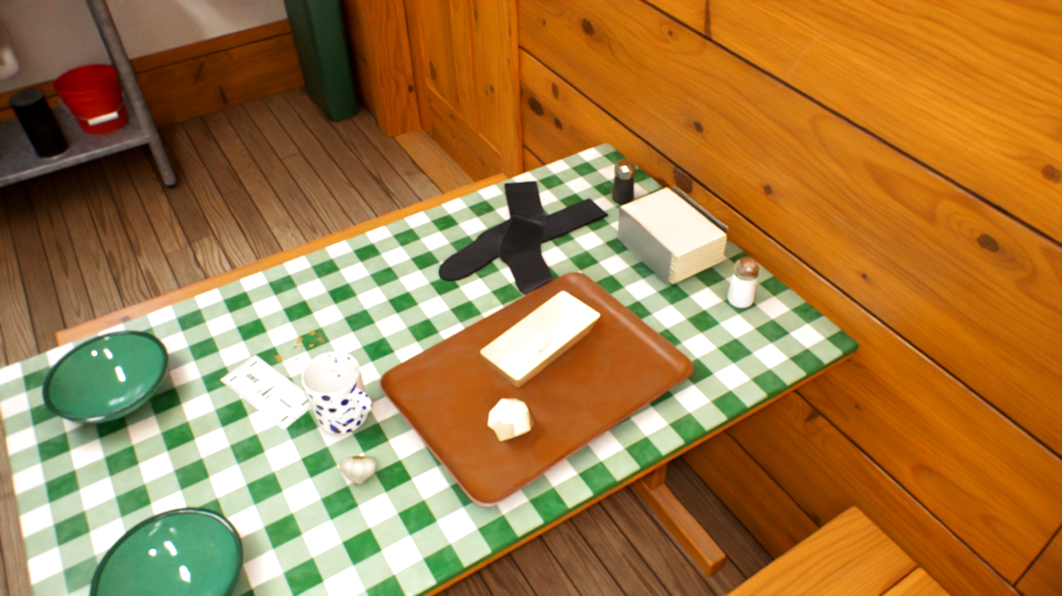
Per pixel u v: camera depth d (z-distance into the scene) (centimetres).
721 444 185.2
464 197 161.7
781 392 125.8
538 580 181.8
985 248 106.2
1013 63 93.6
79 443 120.1
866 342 132.0
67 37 285.1
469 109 267.9
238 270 191.3
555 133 197.2
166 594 102.3
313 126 320.3
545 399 123.8
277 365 130.4
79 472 116.4
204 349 133.3
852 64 113.3
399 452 117.8
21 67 283.0
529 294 138.0
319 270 146.8
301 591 102.7
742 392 124.5
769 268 146.2
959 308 113.4
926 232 113.3
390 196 286.1
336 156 304.9
